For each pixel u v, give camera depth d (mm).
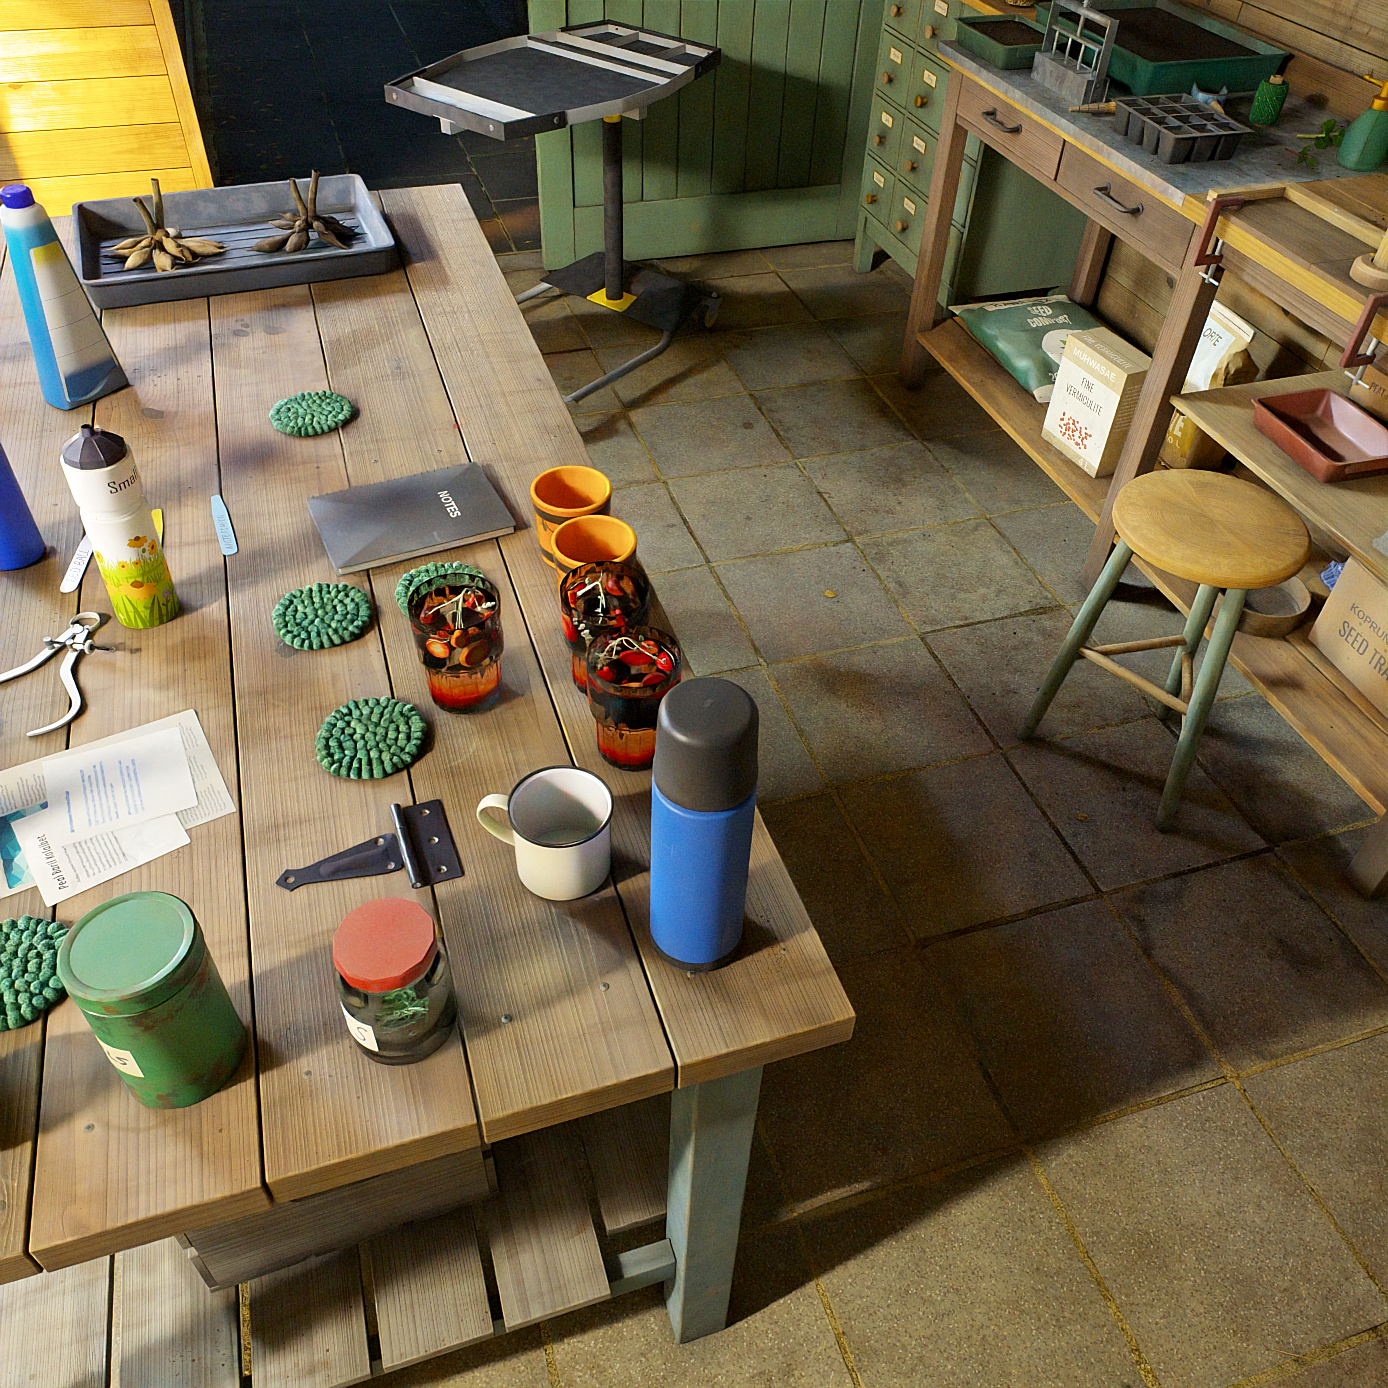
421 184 4230
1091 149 2285
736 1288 1528
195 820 1042
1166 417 2316
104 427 1507
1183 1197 1636
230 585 1283
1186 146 2154
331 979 930
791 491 2882
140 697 1153
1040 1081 1757
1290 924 1982
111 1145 827
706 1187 1175
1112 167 2240
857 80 3629
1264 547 1817
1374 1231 1612
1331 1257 1585
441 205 2073
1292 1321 1524
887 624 2523
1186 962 1920
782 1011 922
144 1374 1220
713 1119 1077
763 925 981
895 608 2564
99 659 1190
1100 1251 1578
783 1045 917
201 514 1377
